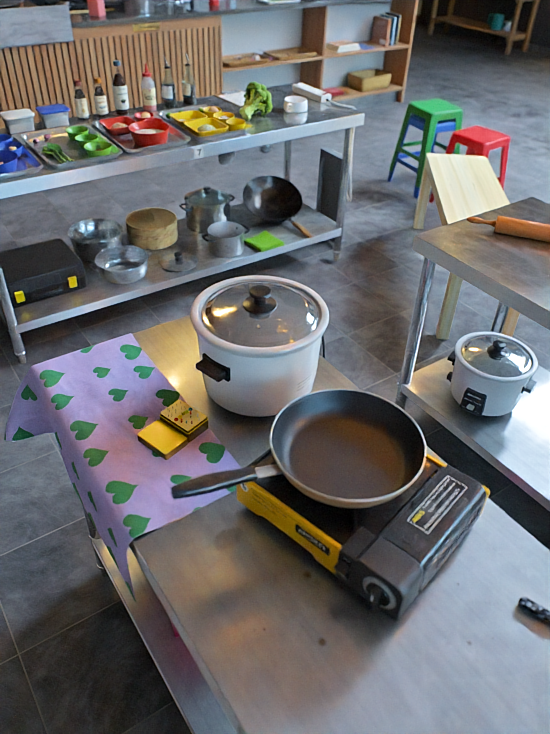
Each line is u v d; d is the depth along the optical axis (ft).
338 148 15.991
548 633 3.127
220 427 4.201
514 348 7.102
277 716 2.782
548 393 7.626
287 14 16.691
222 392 4.081
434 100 13.475
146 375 4.595
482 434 7.031
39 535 6.572
